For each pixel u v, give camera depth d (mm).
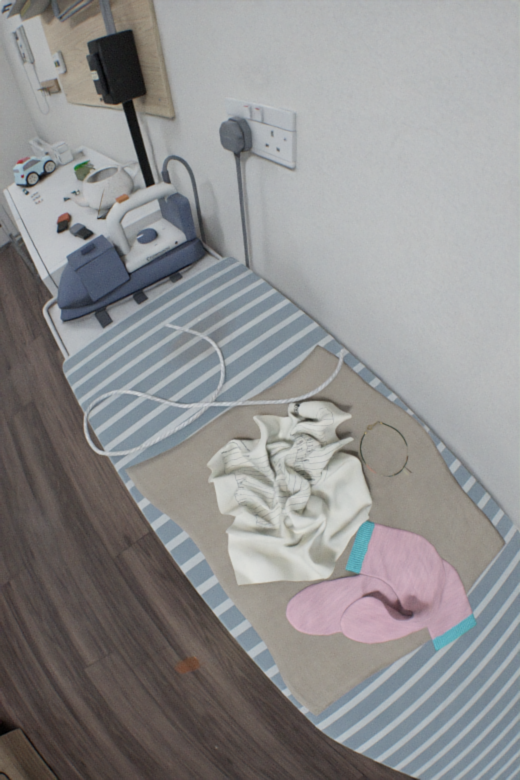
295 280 586
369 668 289
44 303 1783
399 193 298
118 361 473
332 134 304
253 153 428
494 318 299
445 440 499
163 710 916
